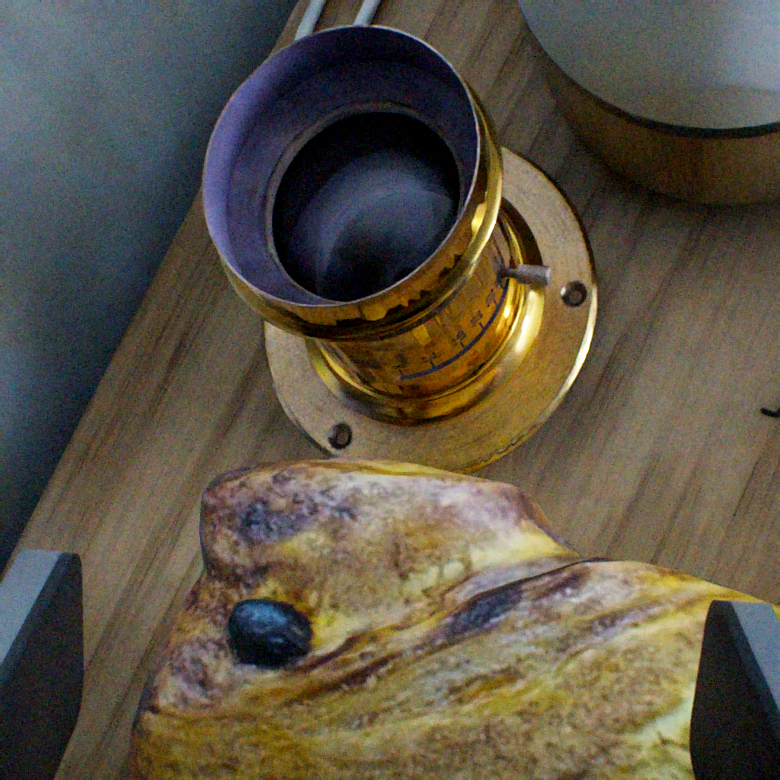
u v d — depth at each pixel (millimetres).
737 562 354
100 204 440
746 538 355
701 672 169
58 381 455
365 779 224
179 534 401
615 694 215
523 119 408
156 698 258
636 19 308
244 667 246
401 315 304
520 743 215
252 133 331
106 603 401
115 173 441
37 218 415
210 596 266
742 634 156
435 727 222
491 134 311
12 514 459
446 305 321
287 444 399
